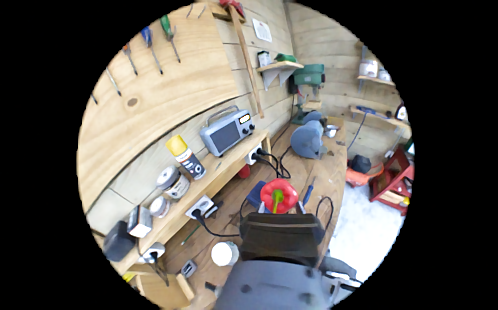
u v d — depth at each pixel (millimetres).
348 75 491
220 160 377
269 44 426
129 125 170
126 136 172
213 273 249
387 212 500
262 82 530
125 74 104
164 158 306
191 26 140
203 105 324
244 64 389
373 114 428
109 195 162
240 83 426
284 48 543
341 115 808
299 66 441
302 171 505
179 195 277
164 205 245
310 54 589
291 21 398
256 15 249
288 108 923
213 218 442
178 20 101
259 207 167
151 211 223
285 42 523
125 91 126
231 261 241
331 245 655
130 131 177
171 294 130
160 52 139
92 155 98
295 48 626
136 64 112
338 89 658
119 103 126
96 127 93
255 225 110
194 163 294
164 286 143
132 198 233
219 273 248
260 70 442
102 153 123
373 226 527
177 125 305
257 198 379
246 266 50
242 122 383
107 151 135
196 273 249
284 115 899
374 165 738
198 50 210
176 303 107
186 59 203
